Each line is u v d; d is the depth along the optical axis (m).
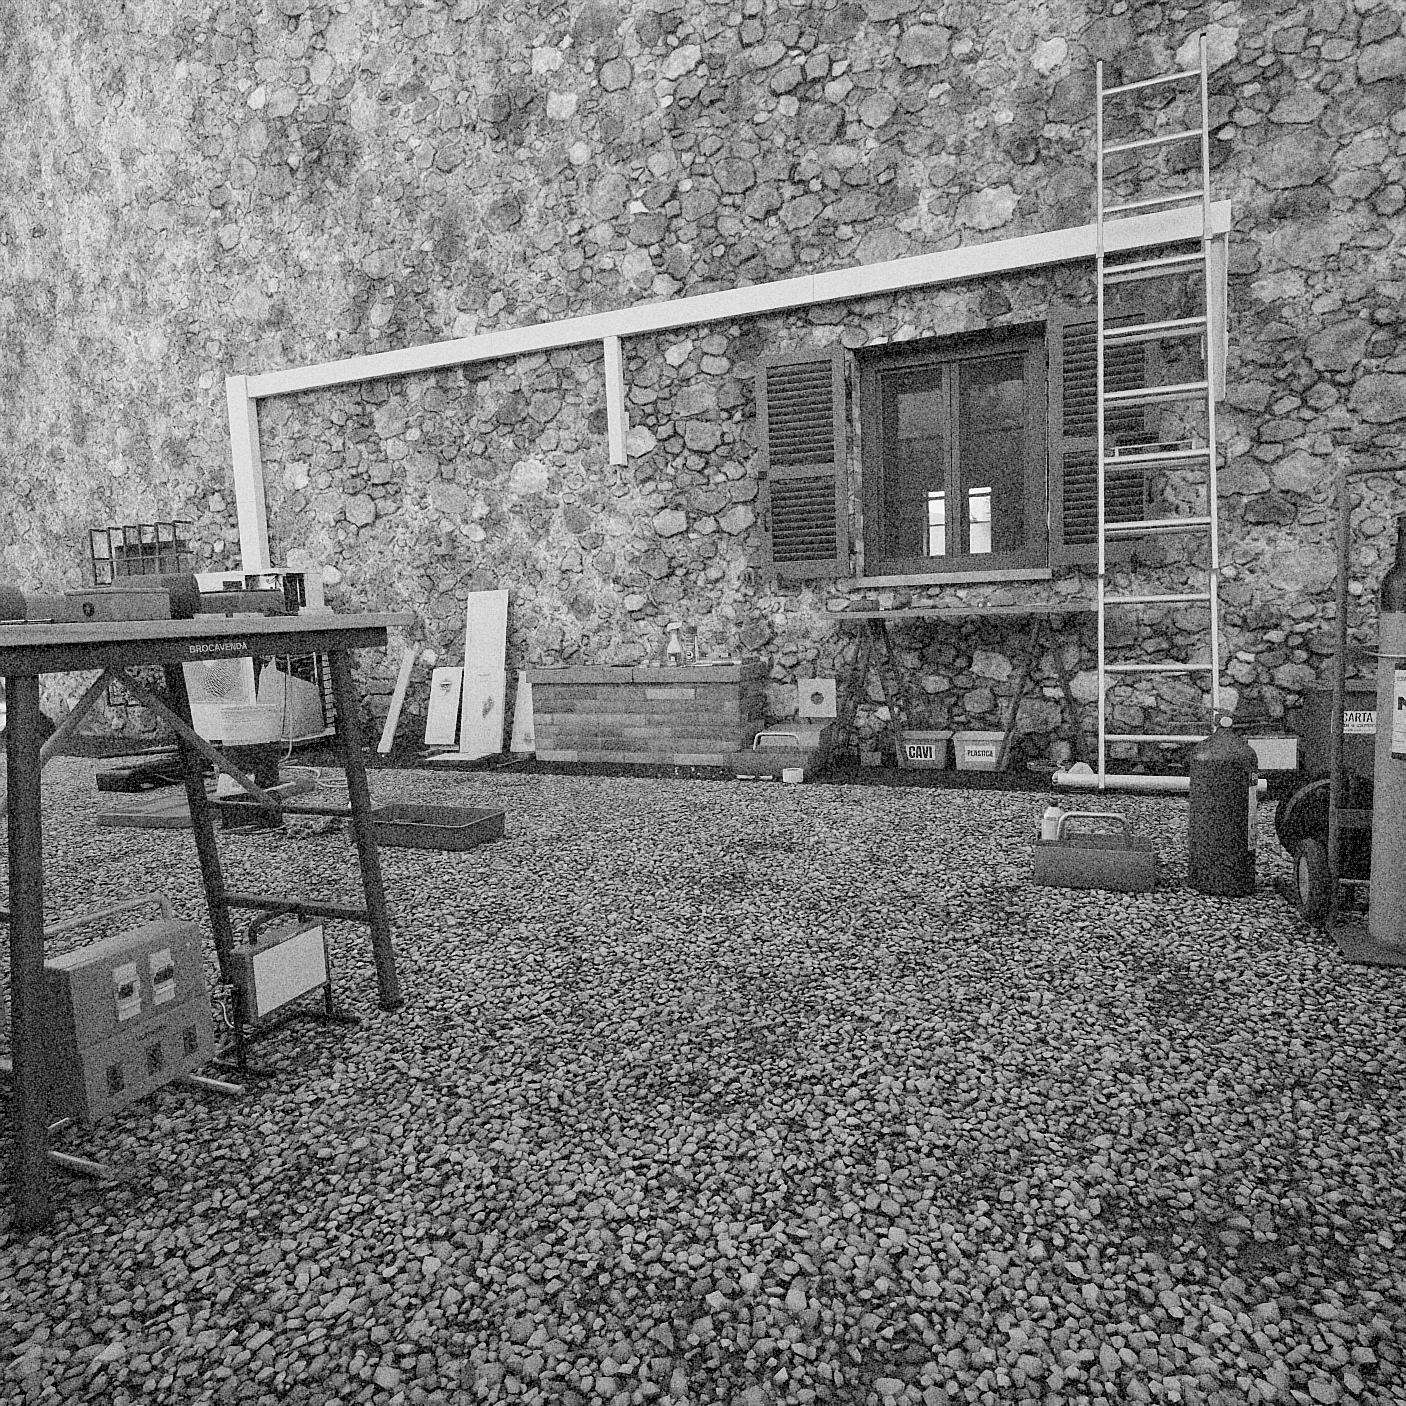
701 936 2.255
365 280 5.633
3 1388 0.994
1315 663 4.000
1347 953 1.960
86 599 1.361
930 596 4.570
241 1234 1.225
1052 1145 1.339
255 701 5.659
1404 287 3.722
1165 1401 0.918
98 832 3.746
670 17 4.734
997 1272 1.098
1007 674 4.473
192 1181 1.363
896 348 4.594
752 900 2.515
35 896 1.252
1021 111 4.174
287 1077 1.651
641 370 5.007
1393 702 1.904
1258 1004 1.775
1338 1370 0.954
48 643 1.225
